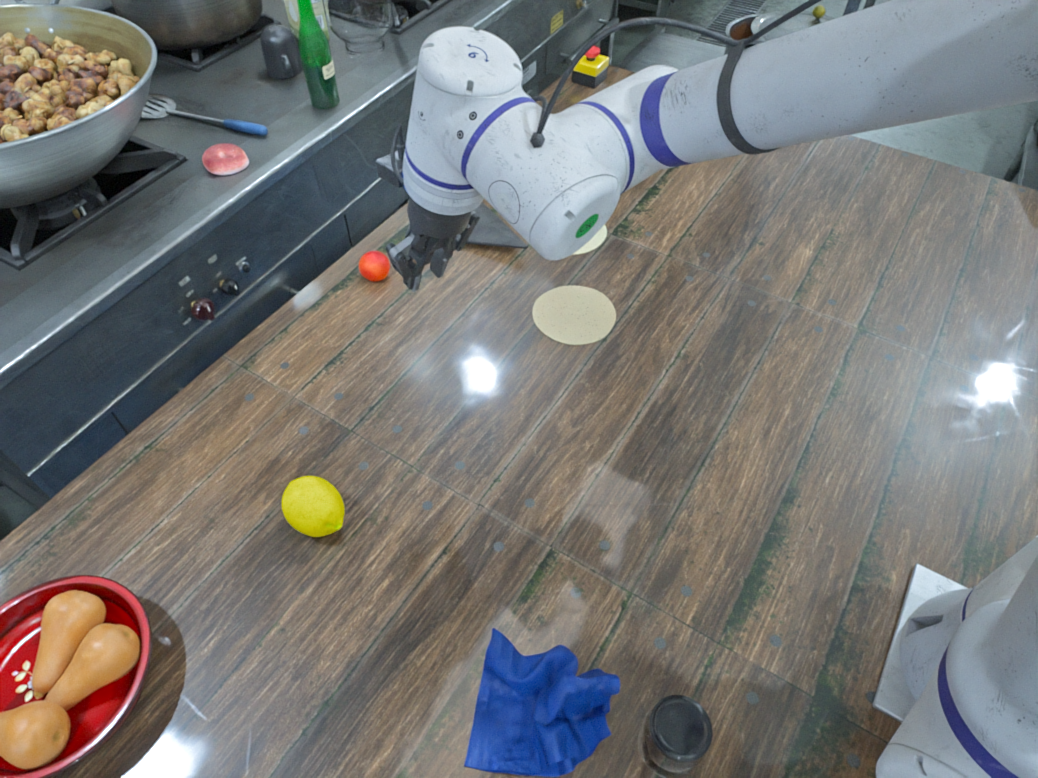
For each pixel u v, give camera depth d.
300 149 1.481
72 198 1.417
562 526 0.978
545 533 0.971
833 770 0.779
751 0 3.876
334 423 1.096
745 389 1.131
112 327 1.254
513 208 0.647
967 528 0.968
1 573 0.940
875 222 1.404
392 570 0.938
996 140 2.938
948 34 0.434
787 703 0.825
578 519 0.984
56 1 1.443
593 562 0.943
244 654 0.868
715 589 0.917
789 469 1.033
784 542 0.958
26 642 0.864
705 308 1.251
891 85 0.473
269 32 1.614
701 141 0.619
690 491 1.011
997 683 0.501
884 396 1.119
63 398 1.222
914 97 0.469
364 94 1.625
